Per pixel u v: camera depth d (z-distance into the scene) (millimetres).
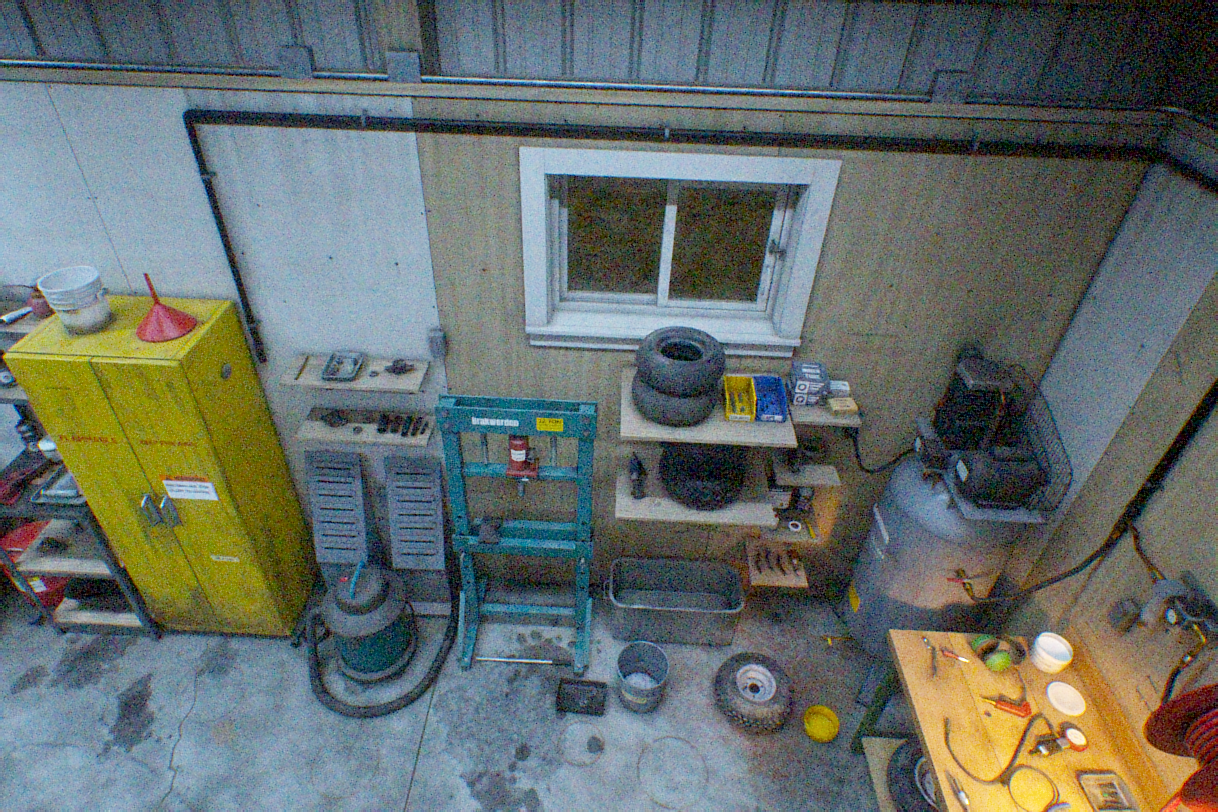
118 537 3000
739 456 2706
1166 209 2234
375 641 3072
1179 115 2185
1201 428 2064
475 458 3241
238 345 2823
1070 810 2154
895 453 3107
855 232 2496
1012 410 2667
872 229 2486
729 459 2690
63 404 2559
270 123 2358
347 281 2710
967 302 2643
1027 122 2247
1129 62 2300
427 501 3253
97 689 3222
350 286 2722
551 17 2296
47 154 2458
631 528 3478
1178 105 2221
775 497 3127
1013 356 2777
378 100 2297
